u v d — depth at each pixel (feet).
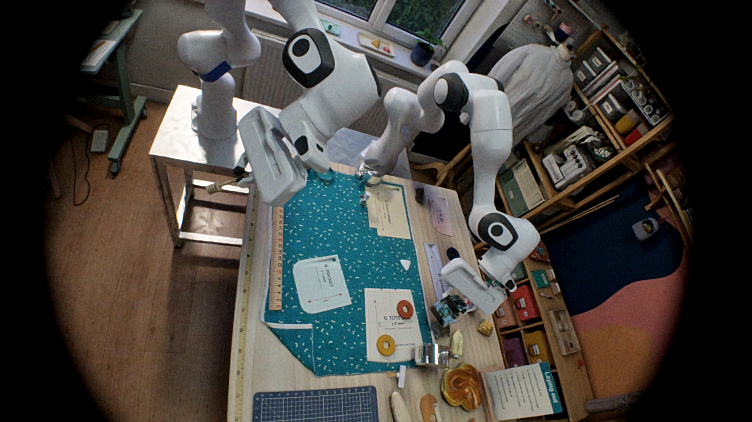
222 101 3.067
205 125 3.300
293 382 2.234
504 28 5.613
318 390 2.274
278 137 1.745
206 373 4.318
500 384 2.813
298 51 1.448
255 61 2.891
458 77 2.428
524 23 5.438
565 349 5.822
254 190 2.914
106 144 5.228
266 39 5.162
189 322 4.562
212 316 4.767
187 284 4.825
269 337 2.323
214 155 3.342
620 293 5.526
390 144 3.920
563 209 6.543
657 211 5.017
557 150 6.799
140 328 4.187
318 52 1.420
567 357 5.752
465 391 2.647
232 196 5.991
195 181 5.307
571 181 6.162
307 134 1.502
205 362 4.388
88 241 4.365
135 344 4.049
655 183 4.844
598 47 5.395
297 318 2.493
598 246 6.112
